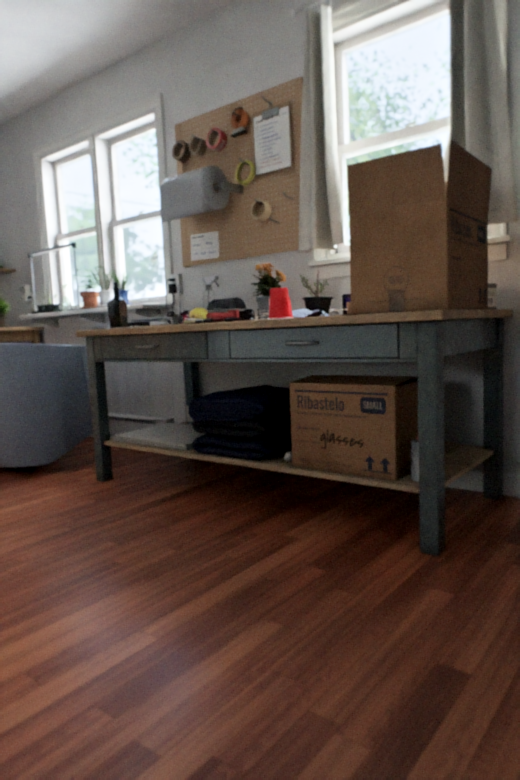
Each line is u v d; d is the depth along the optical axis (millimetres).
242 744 956
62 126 3782
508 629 1273
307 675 1138
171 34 3076
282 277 2221
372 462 1841
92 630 1350
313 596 1470
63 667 1204
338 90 2598
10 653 1267
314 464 1987
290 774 888
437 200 1576
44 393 2895
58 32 3011
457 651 1197
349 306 1955
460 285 1674
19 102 3875
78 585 1598
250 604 1442
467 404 2298
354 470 1888
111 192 3688
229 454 2230
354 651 1214
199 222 3068
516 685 1078
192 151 2954
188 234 3130
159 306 3217
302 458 2017
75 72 3474
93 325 3821
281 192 2712
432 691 1071
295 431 2023
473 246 1764
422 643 1233
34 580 1644
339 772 887
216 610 1419
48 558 1804
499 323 2106
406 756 914
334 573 1601
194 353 2231
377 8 2340
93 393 2682
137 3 2780
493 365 2133
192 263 3136
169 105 3146
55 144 3834
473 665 1146
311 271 2691
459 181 1624
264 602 1450
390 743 944
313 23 2389
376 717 1007
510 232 2123
